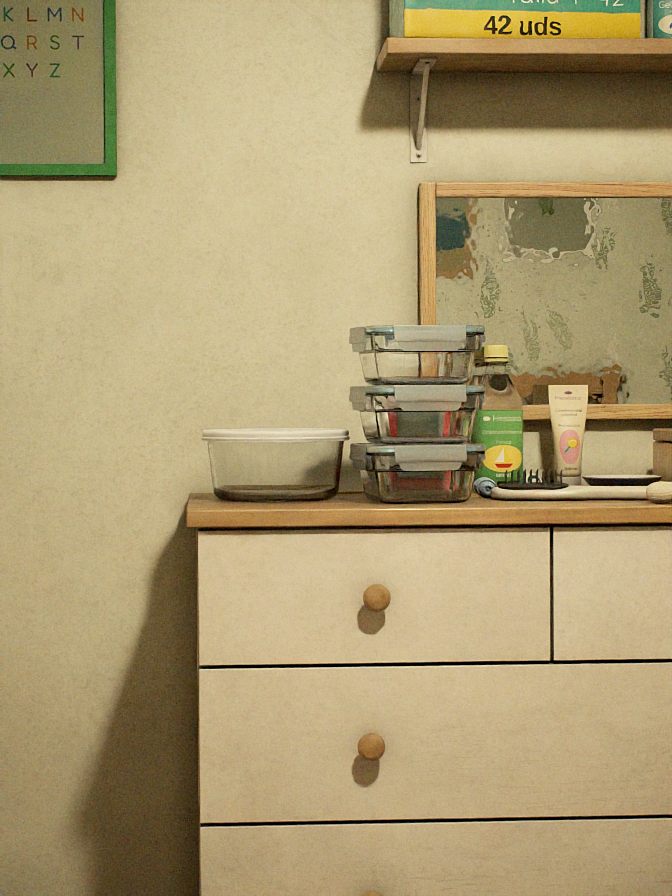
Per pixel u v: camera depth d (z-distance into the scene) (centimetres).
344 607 267.2
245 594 266.4
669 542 269.5
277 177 309.0
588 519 267.7
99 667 309.3
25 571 308.3
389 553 267.4
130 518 309.0
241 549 266.2
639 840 270.3
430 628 268.0
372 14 309.2
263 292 309.3
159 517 309.2
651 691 269.9
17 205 306.8
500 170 310.9
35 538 308.2
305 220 309.4
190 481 309.4
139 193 307.8
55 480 308.2
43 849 309.5
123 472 308.7
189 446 309.2
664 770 270.3
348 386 310.4
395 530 267.4
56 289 307.5
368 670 267.6
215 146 308.3
